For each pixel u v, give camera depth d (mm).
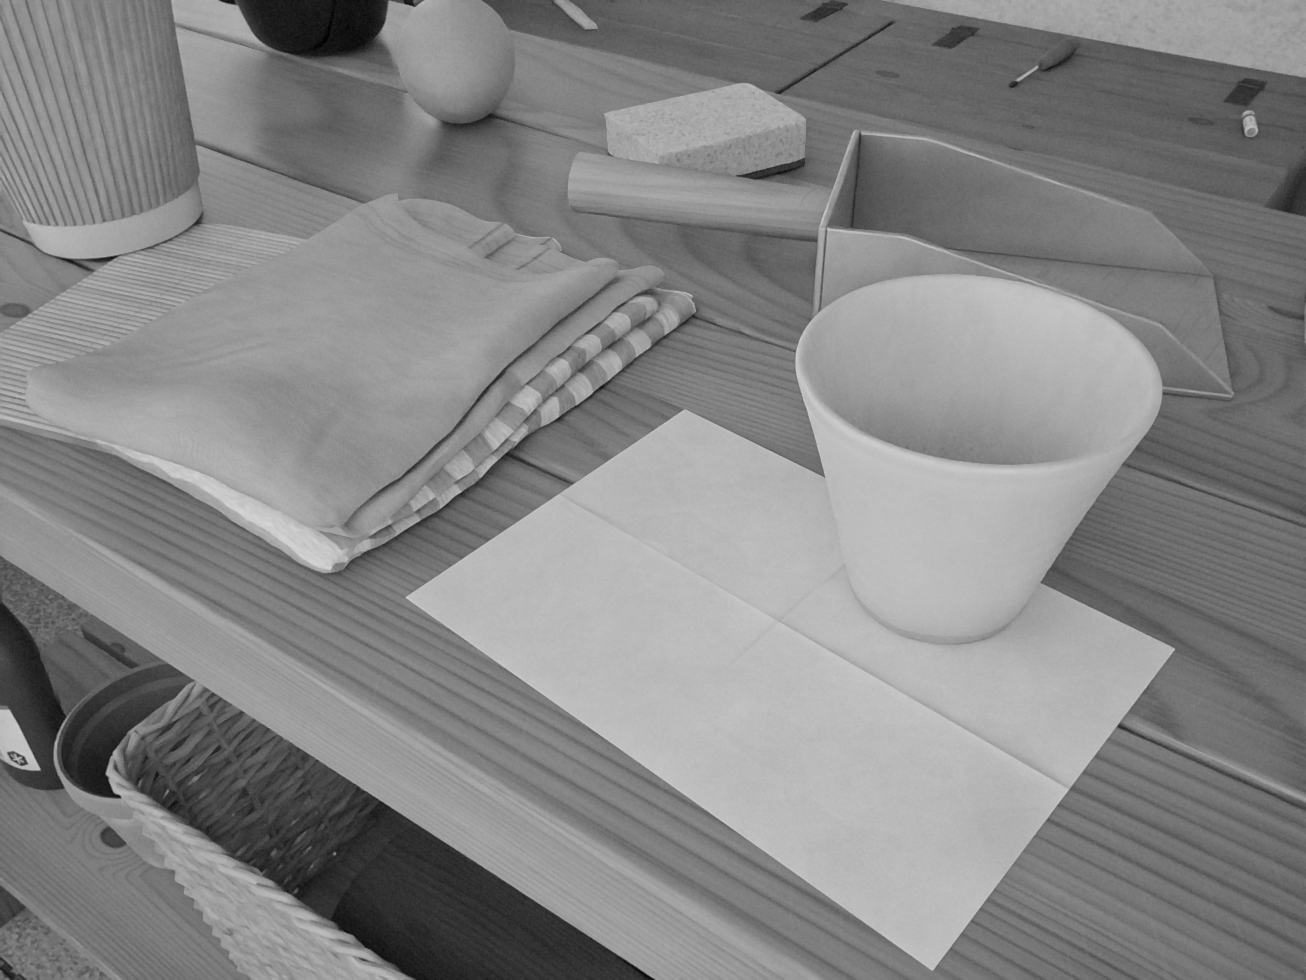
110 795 948
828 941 268
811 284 495
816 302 444
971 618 325
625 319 445
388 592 356
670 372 445
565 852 296
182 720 782
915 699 321
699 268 506
